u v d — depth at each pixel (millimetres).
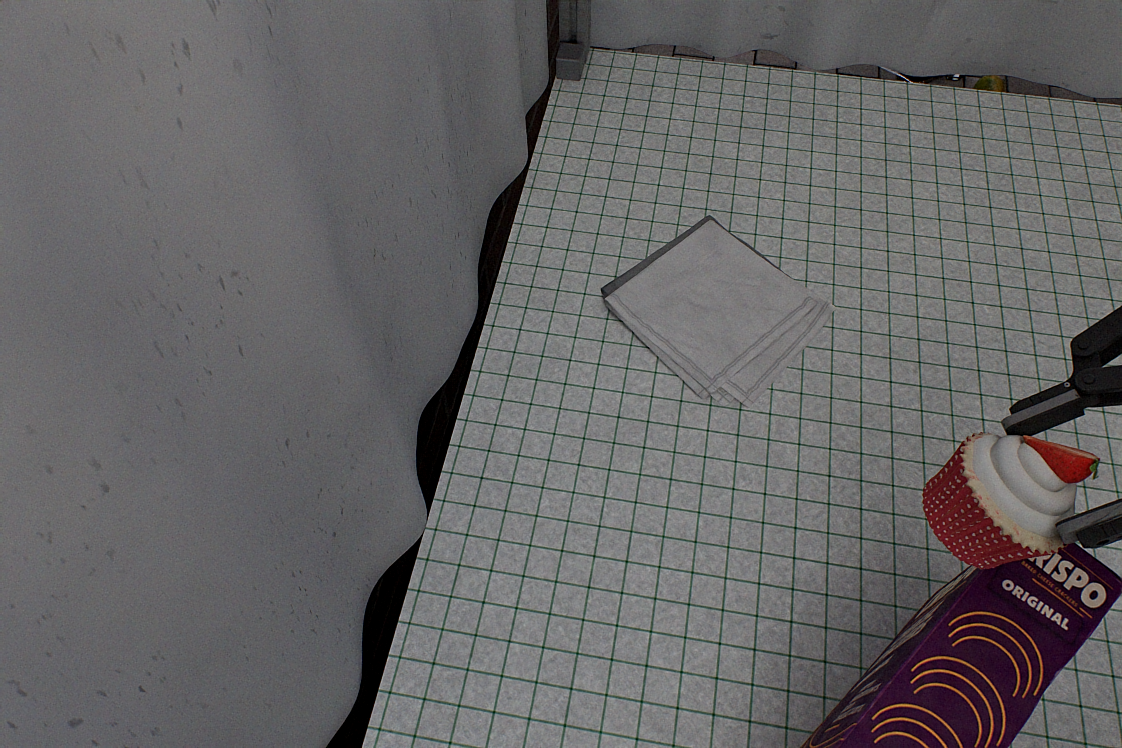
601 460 717
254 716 475
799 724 605
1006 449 440
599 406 745
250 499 417
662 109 948
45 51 254
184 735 394
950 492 453
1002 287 811
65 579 296
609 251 839
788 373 762
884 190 879
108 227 292
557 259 834
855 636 637
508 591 658
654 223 858
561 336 785
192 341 356
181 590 365
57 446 273
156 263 324
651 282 801
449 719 609
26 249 246
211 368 375
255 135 348
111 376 292
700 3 956
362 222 534
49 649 292
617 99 957
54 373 264
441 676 625
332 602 560
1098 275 817
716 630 641
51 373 262
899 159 903
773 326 779
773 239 845
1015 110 942
